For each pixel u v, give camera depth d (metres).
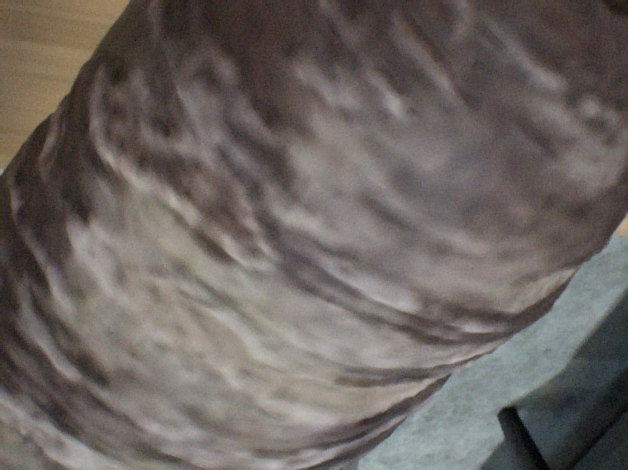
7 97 0.224
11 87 0.223
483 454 2.222
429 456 2.174
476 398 2.076
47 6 0.212
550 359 2.050
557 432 2.238
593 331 2.024
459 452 2.193
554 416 2.192
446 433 2.132
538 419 2.184
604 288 1.942
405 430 2.088
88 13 0.216
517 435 2.083
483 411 2.113
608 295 1.959
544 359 2.045
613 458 1.847
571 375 2.106
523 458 2.058
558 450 2.289
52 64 0.221
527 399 2.124
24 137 0.232
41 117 0.229
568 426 2.233
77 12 0.215
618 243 1.864
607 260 1.889
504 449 2.230
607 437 1.897
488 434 2.174
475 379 2.032
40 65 0.221
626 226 0.304
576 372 2.103
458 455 2.200
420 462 2.181
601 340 2.051
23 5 0.211
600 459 1.906
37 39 0.217
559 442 2.267
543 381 2.095
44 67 0.221
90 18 0.216
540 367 2.060
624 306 1.995
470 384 2.039
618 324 2.029
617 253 1.882
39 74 0.222
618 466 1.837
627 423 1.864
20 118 0.228
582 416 2.220
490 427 2.159
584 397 2.173
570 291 1.922
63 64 0.222
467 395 2.061
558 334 2.002
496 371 2.032
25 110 0.227
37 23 0.214
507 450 2.235
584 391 2.157
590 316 1.989
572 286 1.914
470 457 2.217
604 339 2.051
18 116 0.228
